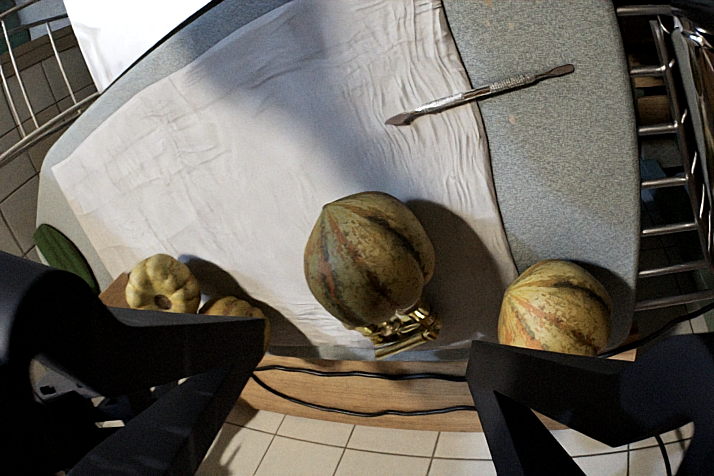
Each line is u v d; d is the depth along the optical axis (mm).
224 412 76
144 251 487
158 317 61
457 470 491
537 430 68
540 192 267
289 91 285
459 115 254
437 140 271
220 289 469
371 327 379
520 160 259
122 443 55
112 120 364
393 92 261
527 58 215
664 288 573
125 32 445
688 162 200
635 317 562
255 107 303
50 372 211
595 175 242
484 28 213
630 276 274
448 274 339
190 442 61
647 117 743
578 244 278
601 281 288
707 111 148
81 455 181
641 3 684
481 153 265
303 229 364
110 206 458
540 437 66
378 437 594
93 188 451
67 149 428
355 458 572
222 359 75
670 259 616
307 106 288
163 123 343
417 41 233
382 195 277
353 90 269
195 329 63
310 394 602
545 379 59
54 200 522
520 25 203
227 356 77
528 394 64
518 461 61
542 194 267
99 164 408
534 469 58
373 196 273
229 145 334
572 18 186
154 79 316
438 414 522
